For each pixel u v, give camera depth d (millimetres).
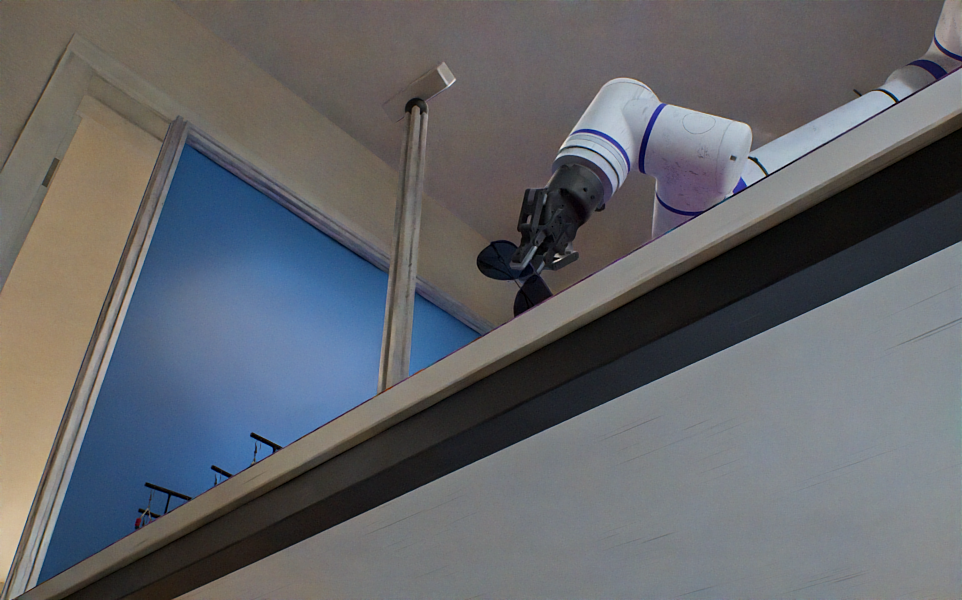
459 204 2761
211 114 2133
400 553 866
